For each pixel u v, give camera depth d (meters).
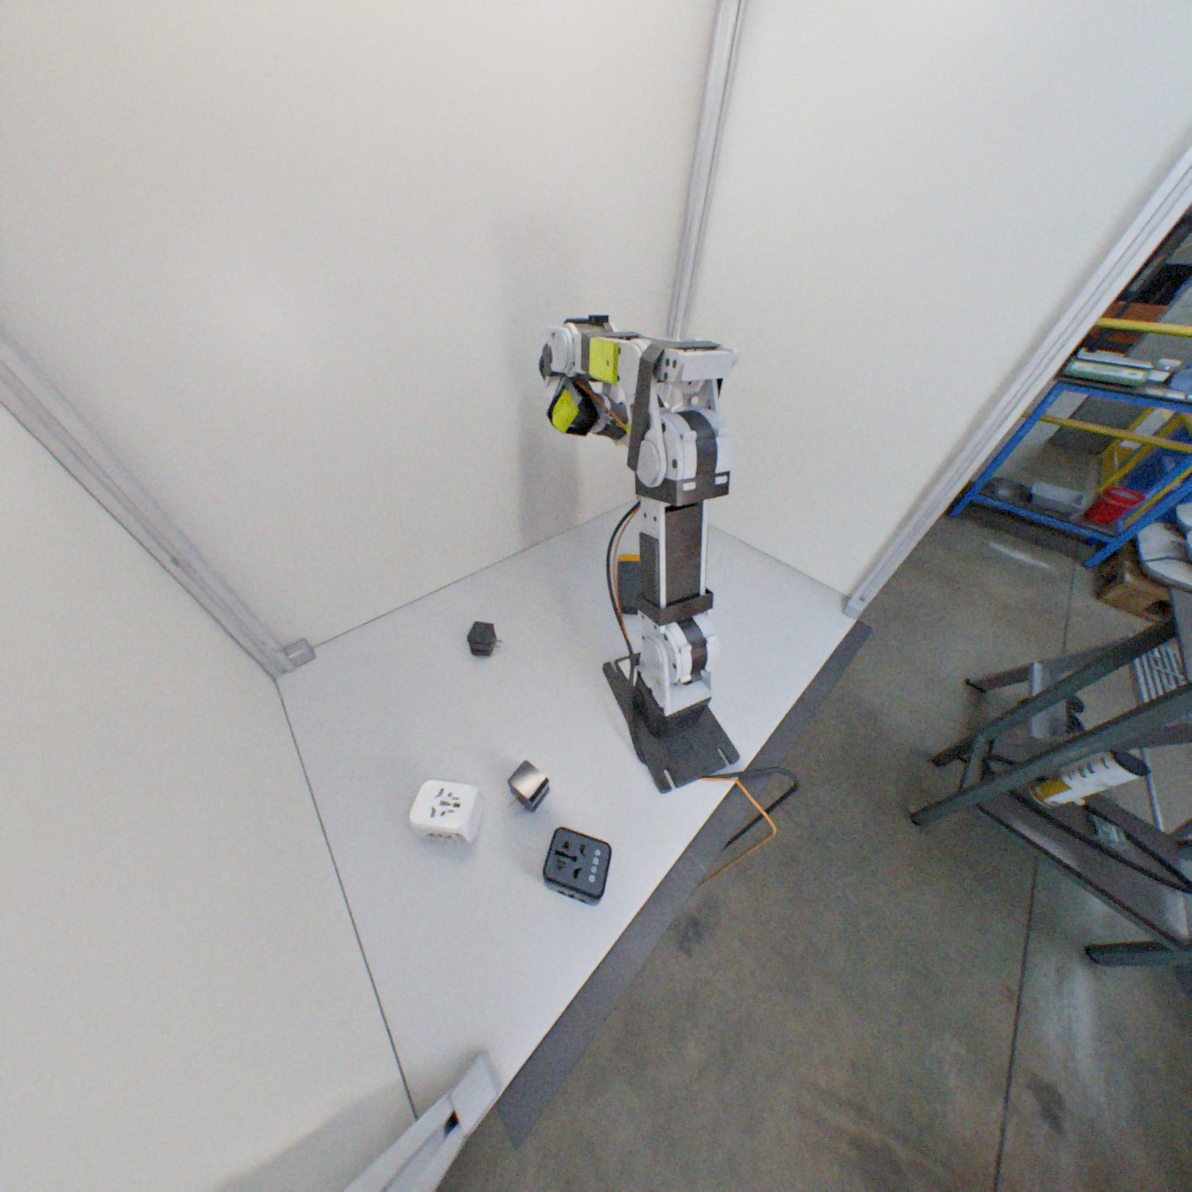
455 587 0.735
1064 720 1.184
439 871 0.404
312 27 0.316
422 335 0.487
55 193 0.280
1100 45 0.357
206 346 0.368
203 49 0.289
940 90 0.432
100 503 0.357
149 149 0.296
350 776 0.471
